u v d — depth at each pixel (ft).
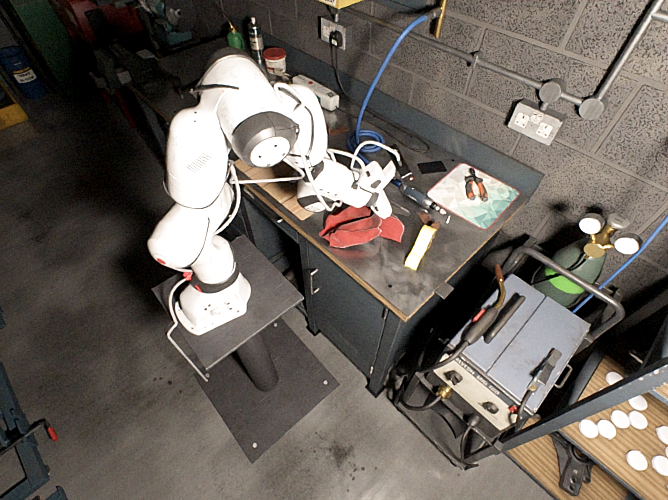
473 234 3.826
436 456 5.156
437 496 4.864
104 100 10.818
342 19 4.859
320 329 5.862
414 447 5.223
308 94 2.130
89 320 6.401
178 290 3.622
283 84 1.997
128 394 5.635
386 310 3.637
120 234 7.623
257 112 1.828
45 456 5.103
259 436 5.255
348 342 5.170
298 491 4.884
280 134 1.859
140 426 5.356
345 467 5.062
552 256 3.861
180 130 1.891
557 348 3.356
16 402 5.424
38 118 10.213
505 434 5.031
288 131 1.903
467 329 3.465
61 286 6.825
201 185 2.151
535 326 3.491
